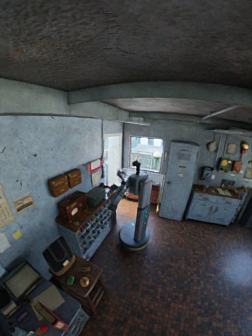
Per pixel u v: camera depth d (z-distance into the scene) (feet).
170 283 4.746
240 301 3.172
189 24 0.424
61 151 4.768
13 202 3.080
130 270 5.494
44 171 4.127
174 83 1.294
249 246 6.036
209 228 8.230
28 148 3.399
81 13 0.385
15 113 1.194
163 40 0.604
